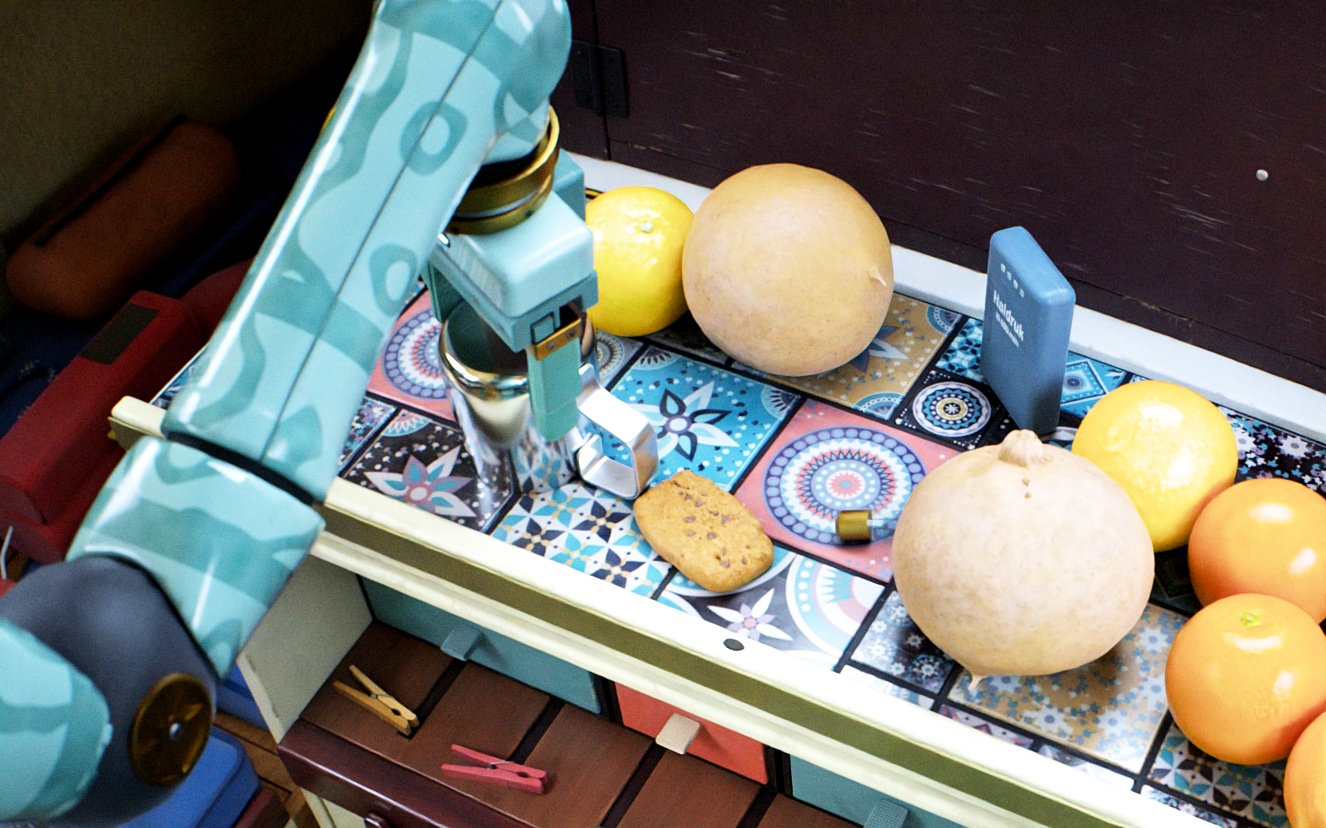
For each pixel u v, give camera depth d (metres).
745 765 1.024
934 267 0.894
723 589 0.747
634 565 0.756
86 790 0.448
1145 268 0.843
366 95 0.506
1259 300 0.831
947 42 0.768
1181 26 0.713
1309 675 0.683
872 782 0.765
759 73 0.825
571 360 0.683
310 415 0.506
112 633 0.448
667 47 0.830
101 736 0.441
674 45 0.828
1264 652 0.677
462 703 1.052
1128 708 0.743
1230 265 0.820
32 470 1.072
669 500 0.763
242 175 1.374
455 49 0.513
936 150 0.828
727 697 0.741
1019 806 0.714
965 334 0.866
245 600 0.494
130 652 0.450
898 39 0.776
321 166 0.504
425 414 0.798
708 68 0.834
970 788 0.718
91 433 1.119
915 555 0.683
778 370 0.798
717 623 0.743
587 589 0.727
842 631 0.748
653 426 0.806
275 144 1.452
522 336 0.642
